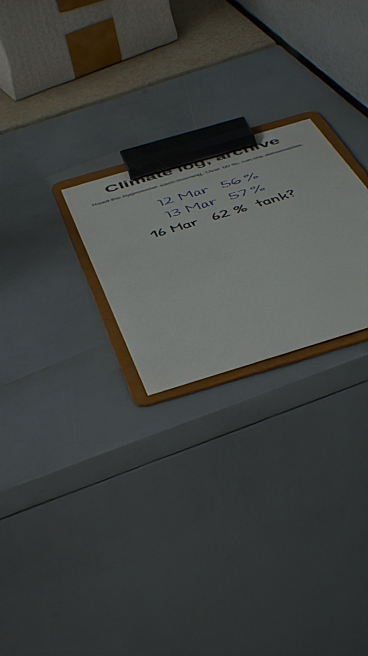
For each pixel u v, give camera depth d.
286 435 0.933
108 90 1.313
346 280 0.987
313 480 0.960
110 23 1.335
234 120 1.186
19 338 1.009
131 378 0.941
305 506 0.969
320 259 1.015
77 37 1.326
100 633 0.961
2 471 0.892
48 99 1.320
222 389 0.919
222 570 0.971
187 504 0.933
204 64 1.324
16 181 1.201
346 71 1.239
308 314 0.962
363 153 1.135
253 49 1.333
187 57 1.341
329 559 1.001
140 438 0.896
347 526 0.991
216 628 0.995
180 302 1.002
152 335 0.976
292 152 1.149
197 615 0.983
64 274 1.067
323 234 1.041
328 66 1.276
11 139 1.267
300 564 0.993
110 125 1.254
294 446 0.940
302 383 0.917
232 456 0.927
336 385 0.927
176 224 1.090
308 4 1.270
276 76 1.274
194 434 0.907
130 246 1.076
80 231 1.107
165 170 1.160
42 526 0.902
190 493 0.929
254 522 0.960
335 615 1.029
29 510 0.893
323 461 0.955
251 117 1.219
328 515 0.980
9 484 0.881
